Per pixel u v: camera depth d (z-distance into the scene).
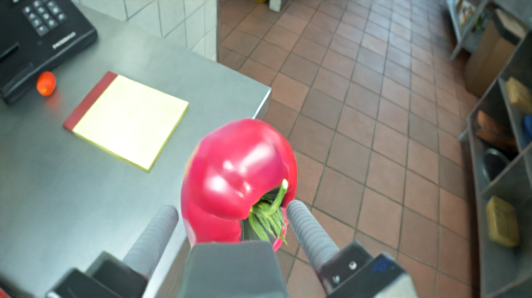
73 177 0.287
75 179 0.286
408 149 1.706
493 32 1.970
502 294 0.949
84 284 0.081
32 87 0.346
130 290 0.098
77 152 0.305
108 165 0.305
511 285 0.902
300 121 1.669
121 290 0.095
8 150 0.283
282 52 2.030
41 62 0.350
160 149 0.324
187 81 0.405
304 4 2.544
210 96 0.395
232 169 0.176
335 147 1.603
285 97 1.762
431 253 1.316
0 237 0.226
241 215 0.182
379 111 1.858
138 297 0.098
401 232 1.360
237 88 0.414
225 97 0.399
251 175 0.180
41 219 0.251
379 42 2.405
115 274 0.100
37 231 0.243
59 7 0.398
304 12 2.449
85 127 0.318
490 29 2.037
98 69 0.389
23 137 0.298
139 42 0.439
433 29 2.884
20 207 0.250
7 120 0.306
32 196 0.261
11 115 0.312
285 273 1.156
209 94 0.397
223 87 0.410
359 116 1.790
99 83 0.362
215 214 0.179
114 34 0.442
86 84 0.368
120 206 0.281
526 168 1.122
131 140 0.321
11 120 0.308
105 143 0.312
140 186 0.299
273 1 2.328
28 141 0.297
